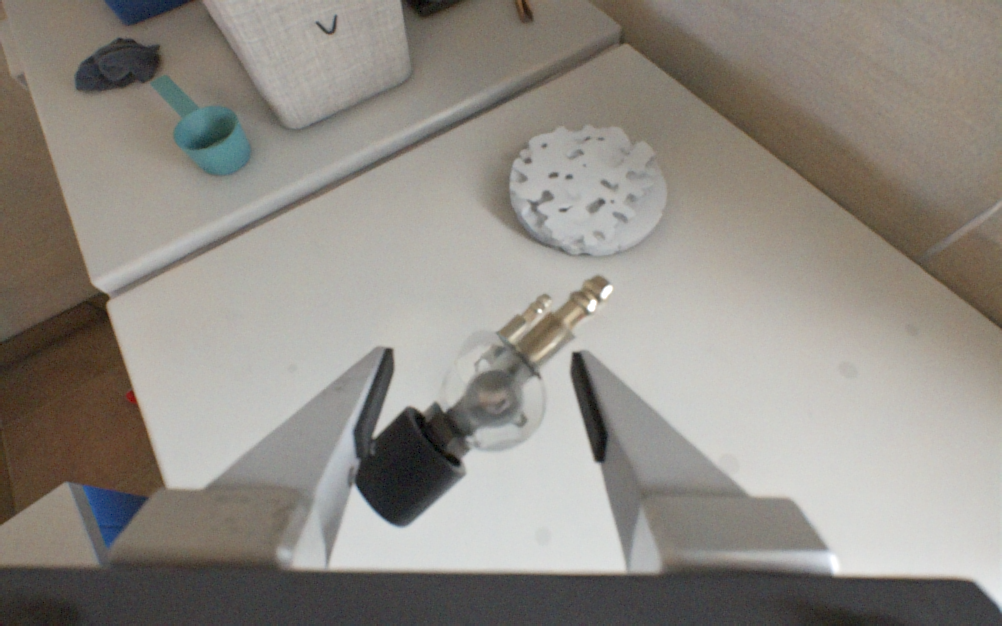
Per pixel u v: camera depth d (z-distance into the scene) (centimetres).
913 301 37.1
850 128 45.3
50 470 116.7
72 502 35.6
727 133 45.8
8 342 124.3
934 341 35.5
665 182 41.6
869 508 30.5
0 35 64.0
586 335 36.6
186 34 55.6
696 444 32.7
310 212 42.9
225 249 41.4
